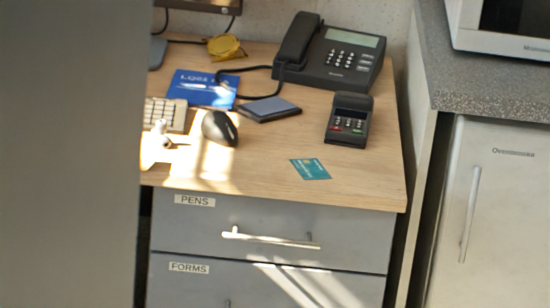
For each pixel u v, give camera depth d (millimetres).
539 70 2602
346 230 2428
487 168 2543
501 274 2648
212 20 2967
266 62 2879
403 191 2409
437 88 2435
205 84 2693
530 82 2535
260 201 2393
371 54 2856
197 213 2397
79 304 936
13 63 639
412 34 2921
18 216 695
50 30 716
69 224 855
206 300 2478
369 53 2858
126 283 1191
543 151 2533
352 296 2490
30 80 682
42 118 726
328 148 2527
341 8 2971
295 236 2428
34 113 703
